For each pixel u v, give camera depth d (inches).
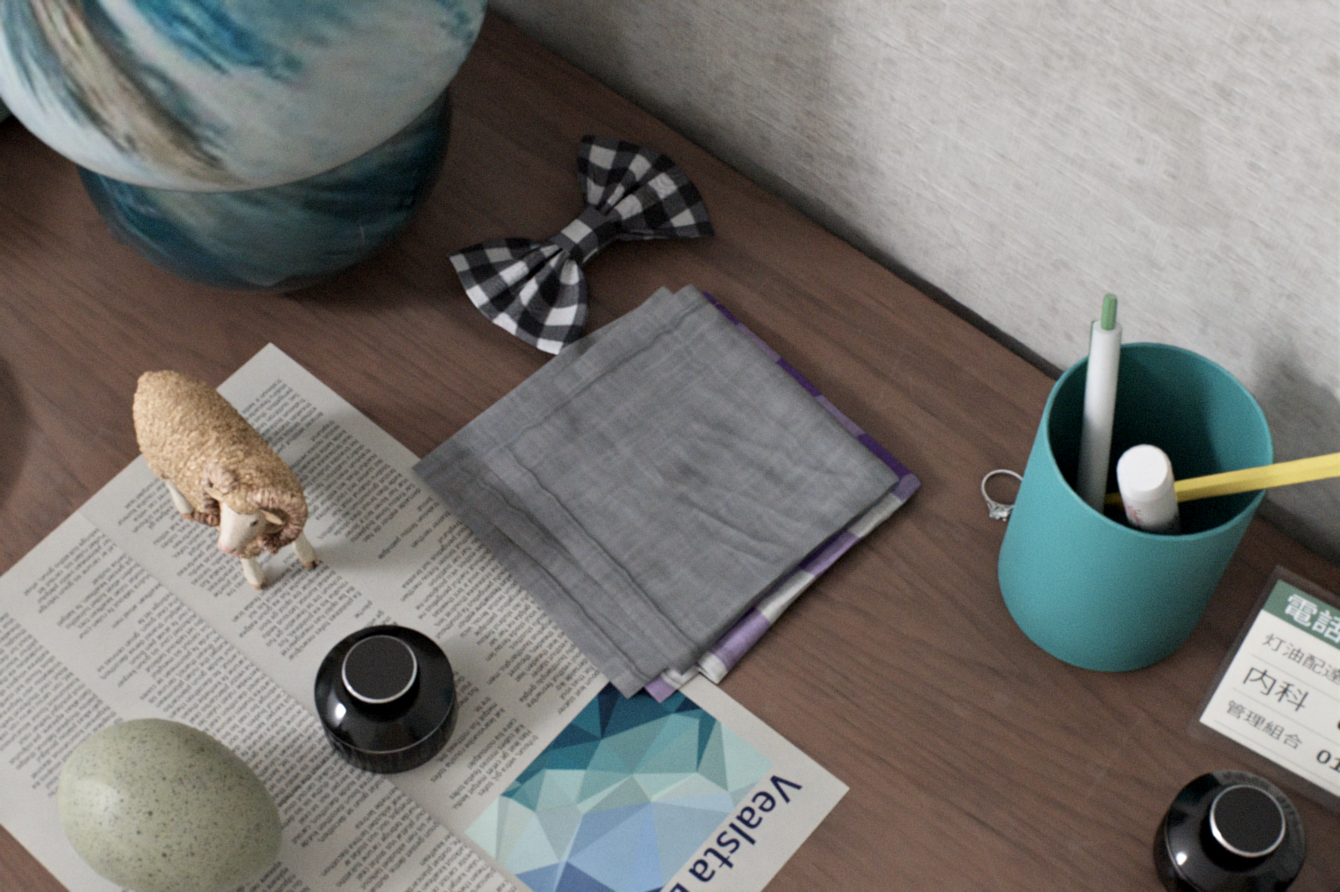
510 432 30.76
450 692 27.78
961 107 29.66
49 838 27.45
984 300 32.53
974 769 28.19
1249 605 29.63
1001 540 30.20
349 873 27.26
